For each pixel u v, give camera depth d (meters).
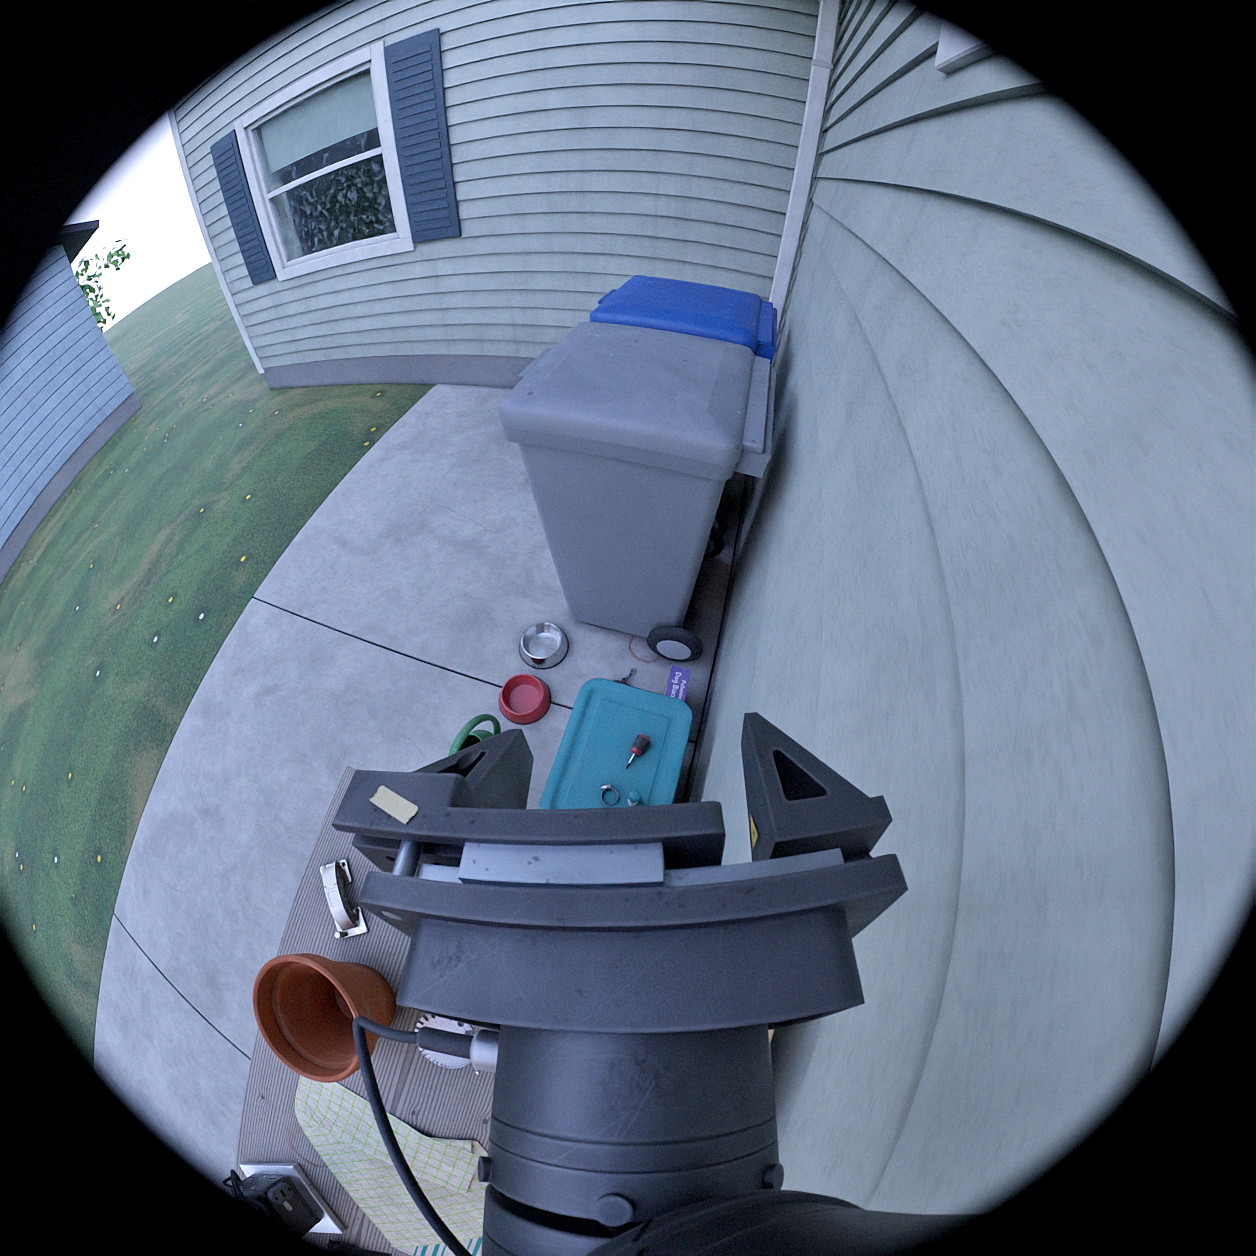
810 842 0.096
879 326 0.427
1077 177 0.066
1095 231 0.072
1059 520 0.147
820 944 0.057
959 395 0.249
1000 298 0.177
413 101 0.985
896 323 0.377
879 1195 0.064
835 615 0.465
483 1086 0.341
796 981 0.053
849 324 0.590
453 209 1.571
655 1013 0.052
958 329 0.233
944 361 0.273
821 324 0.840
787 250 1.376
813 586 0.592
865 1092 0.130
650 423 0.825
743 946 0.060
